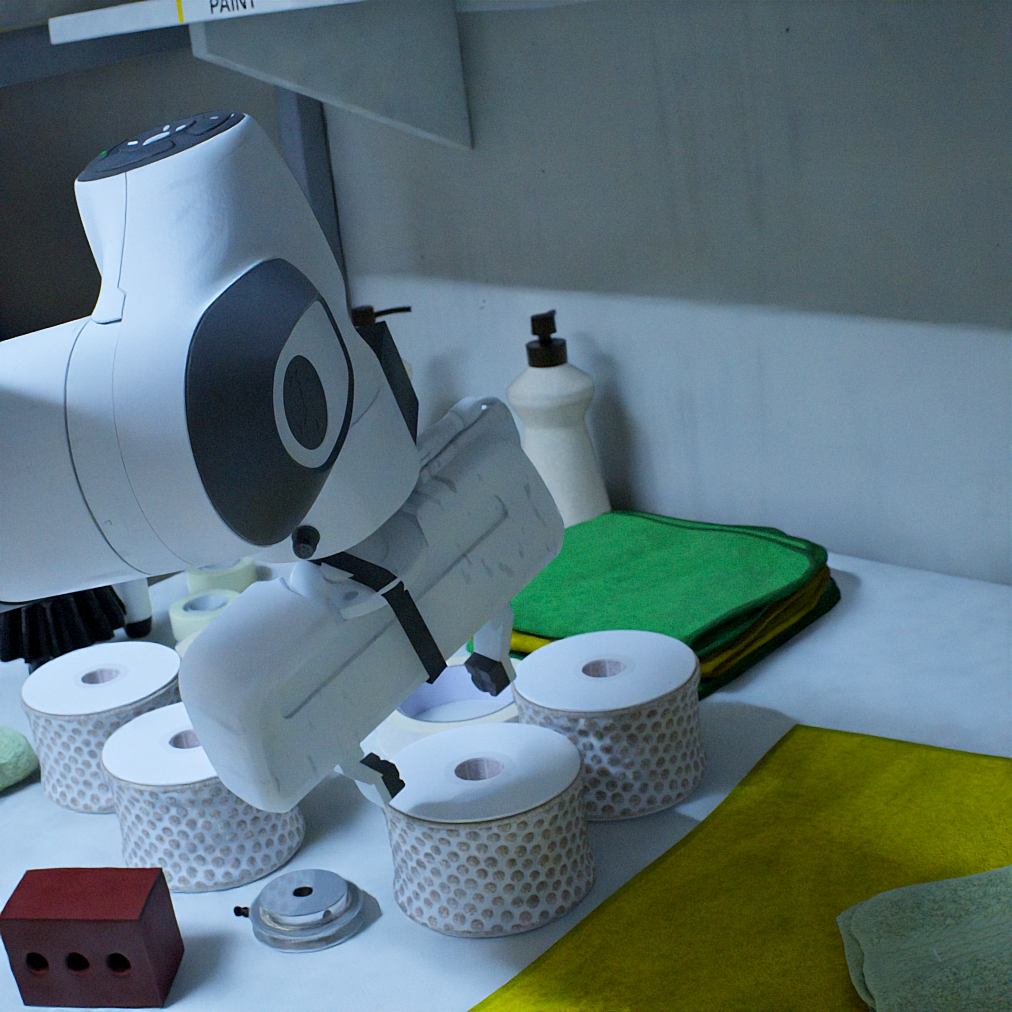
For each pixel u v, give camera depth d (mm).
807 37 1086
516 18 1257
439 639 748
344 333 654
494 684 795
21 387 555
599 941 767
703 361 1239
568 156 1266
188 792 835
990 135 1016
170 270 563
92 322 568
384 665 729
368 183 1430
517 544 770
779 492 1228
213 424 536
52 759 950
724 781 909
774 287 1173
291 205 620
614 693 877
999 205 1028
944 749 897
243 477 544
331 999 752
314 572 730
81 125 1712
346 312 659
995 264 1044
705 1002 712
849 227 1113
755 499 1246
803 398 1186
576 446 1261
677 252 1224
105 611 1122
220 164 588
